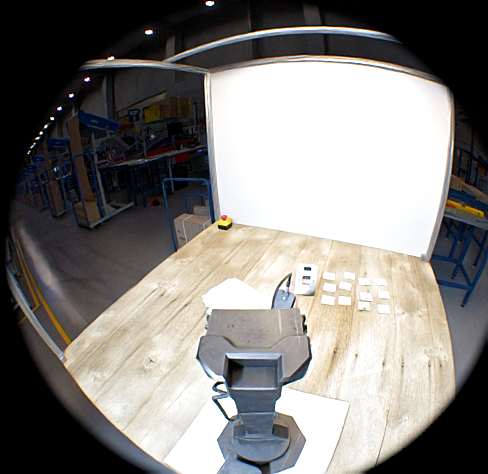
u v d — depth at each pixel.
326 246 1.202
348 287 0.899
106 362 0.580
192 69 0.897
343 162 1.030
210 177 1.369
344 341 0.671
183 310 0.831
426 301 0.761
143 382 0.541
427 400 0.392
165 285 0.963
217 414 0.464
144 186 4.412
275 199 1.297
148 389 0.522
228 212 1.480
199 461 0.331
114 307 0.824
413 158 0.845
